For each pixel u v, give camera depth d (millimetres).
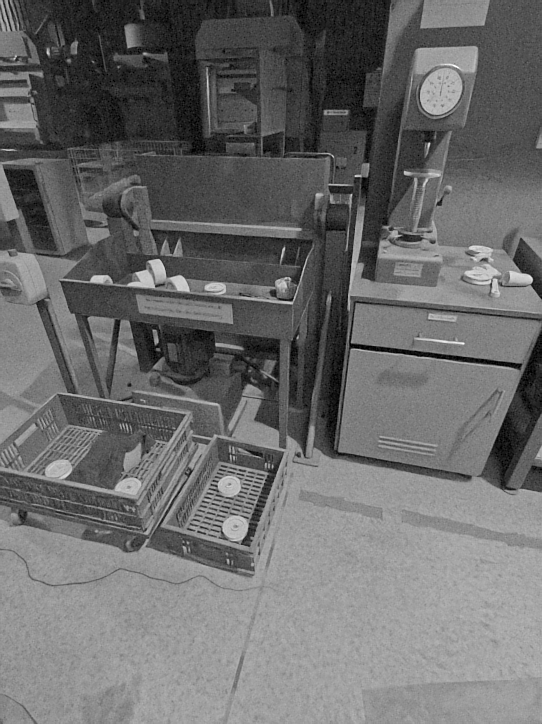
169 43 5777
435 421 1497
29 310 3038
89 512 1347
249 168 1713
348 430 1627
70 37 6782
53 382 2247
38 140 5830
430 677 1083
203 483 1581
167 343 1682
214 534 1430
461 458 1558
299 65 4677
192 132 6531
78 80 5850
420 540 1421
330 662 1113
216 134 5134
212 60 4876
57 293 3309
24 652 1139
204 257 1990
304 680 1079
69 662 1118
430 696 1048
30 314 2980
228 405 1819
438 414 1477
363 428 1602
